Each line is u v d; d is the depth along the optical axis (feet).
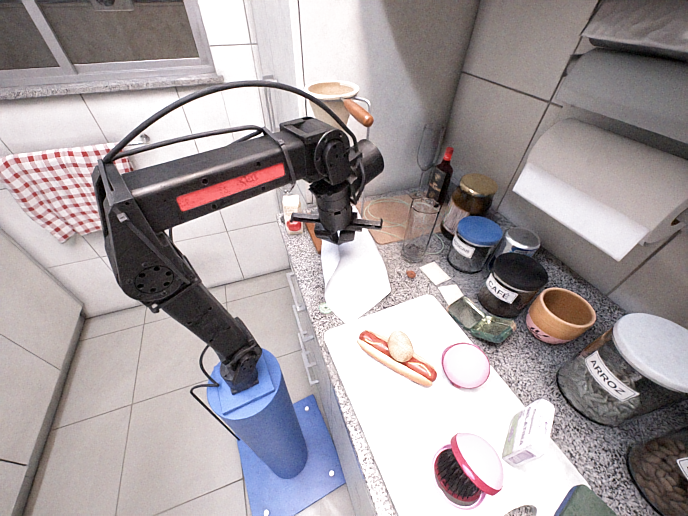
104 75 3.247
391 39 2.086
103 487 3.518
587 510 1.151
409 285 2.130
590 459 1.363
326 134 1.110
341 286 2.036
